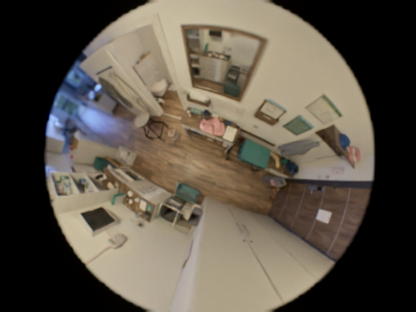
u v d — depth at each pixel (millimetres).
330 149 741
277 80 528
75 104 2428
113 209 934
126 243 608
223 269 367
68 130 1219
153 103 1842
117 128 2288
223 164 2169
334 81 224
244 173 2144
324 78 267
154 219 1320
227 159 1985
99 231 471
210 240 653
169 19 255
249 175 2138
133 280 280
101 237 449
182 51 548
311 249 547
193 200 1861
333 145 641
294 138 1062
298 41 191
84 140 1074
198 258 431
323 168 955
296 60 304
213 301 149
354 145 391
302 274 235
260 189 2093
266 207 2027
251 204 2042
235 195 2074
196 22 285
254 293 187
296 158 1516
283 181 1389
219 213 1347
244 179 2125
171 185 2090
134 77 1047
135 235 794
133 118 2329
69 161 822
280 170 1700
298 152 1044
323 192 866
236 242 707
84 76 1715
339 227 388
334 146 638
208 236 704
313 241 628
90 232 370
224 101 1061
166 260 676
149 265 515
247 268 389
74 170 807
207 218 1057
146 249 693
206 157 2187
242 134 1727
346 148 421
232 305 128
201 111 1456
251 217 1576
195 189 1954
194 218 1276
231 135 1394
